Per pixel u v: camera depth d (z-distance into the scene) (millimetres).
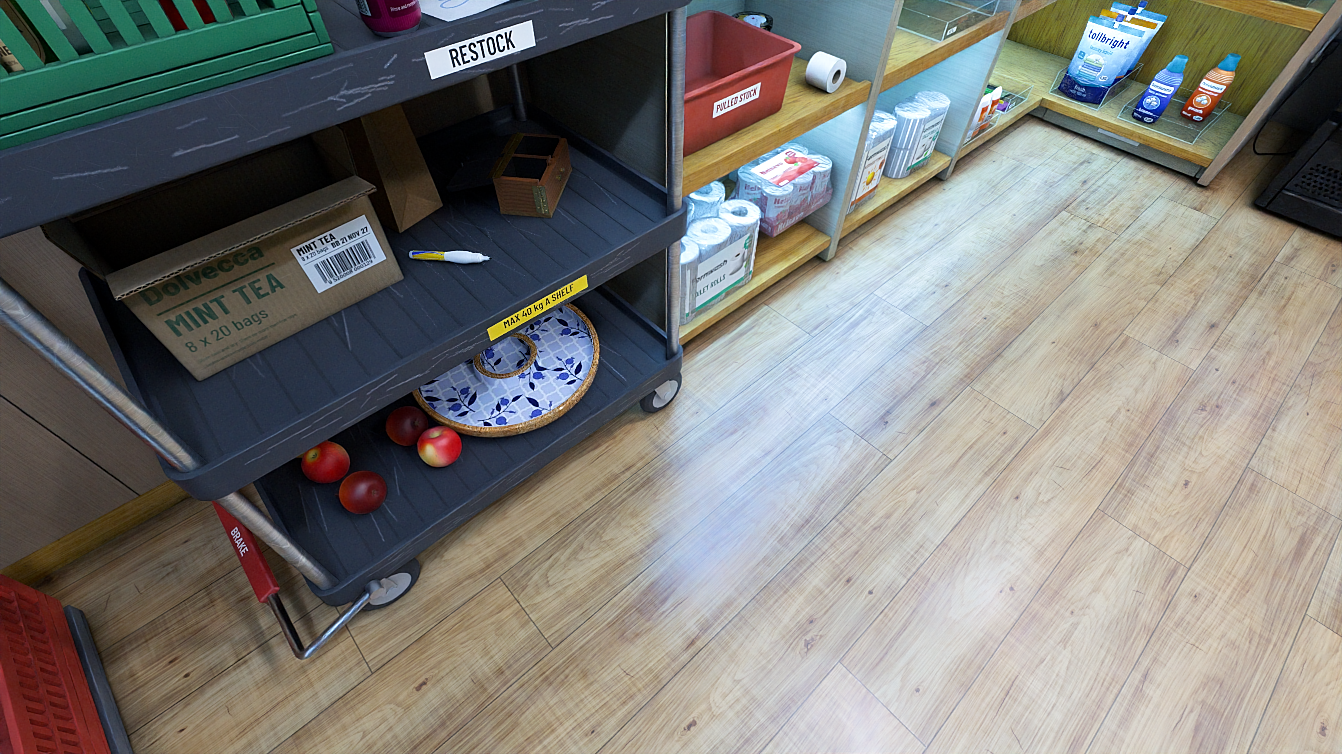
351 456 1110
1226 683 1052
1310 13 1653
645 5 695
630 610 1127
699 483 1300
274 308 783
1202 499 1282
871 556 1197
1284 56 2003
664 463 1331
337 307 845
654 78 957
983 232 1870
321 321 840
